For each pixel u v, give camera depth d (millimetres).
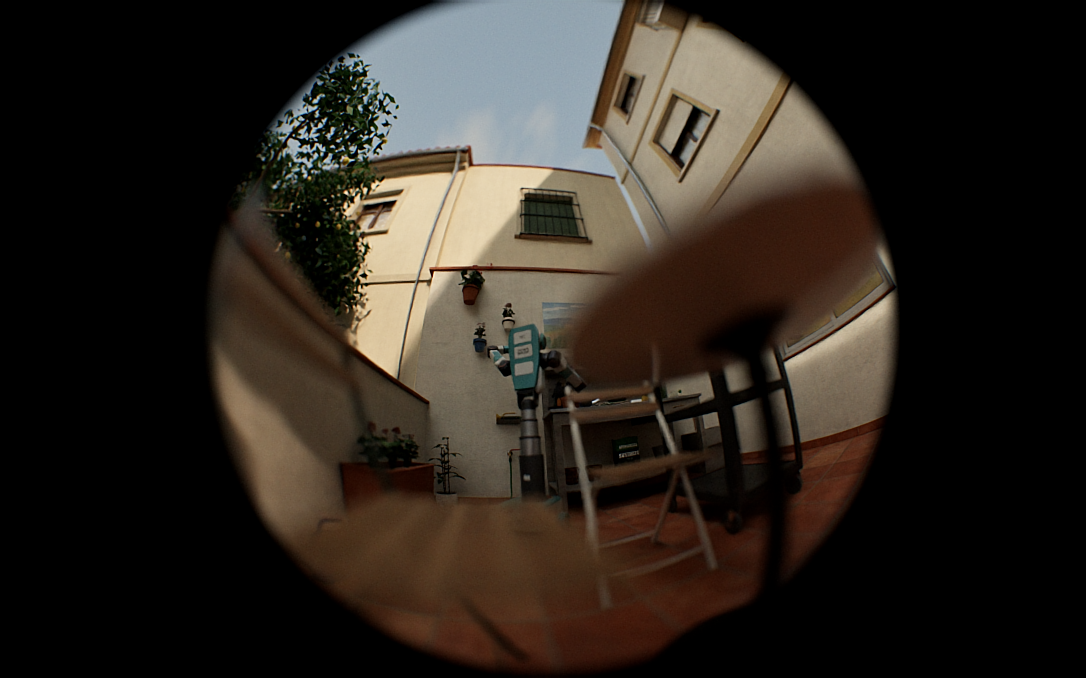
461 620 341
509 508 330
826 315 316
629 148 4491
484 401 2374
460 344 2600
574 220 4420
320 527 115
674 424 2543
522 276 3131
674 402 2028
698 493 962
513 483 2056
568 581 118
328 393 800
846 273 181
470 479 2005
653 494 1775
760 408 288
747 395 899
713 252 174
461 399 2342
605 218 4466
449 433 2170
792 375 1566
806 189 99
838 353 1076
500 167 4883
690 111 2493
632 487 2163
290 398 549
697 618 250
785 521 183
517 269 3145
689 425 2558
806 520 414
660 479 2226
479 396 2388
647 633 256
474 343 2509
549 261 3712
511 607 83
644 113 3600
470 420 2265
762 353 309
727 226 147
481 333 2563
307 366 672
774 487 223
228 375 265
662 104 2974
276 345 499
